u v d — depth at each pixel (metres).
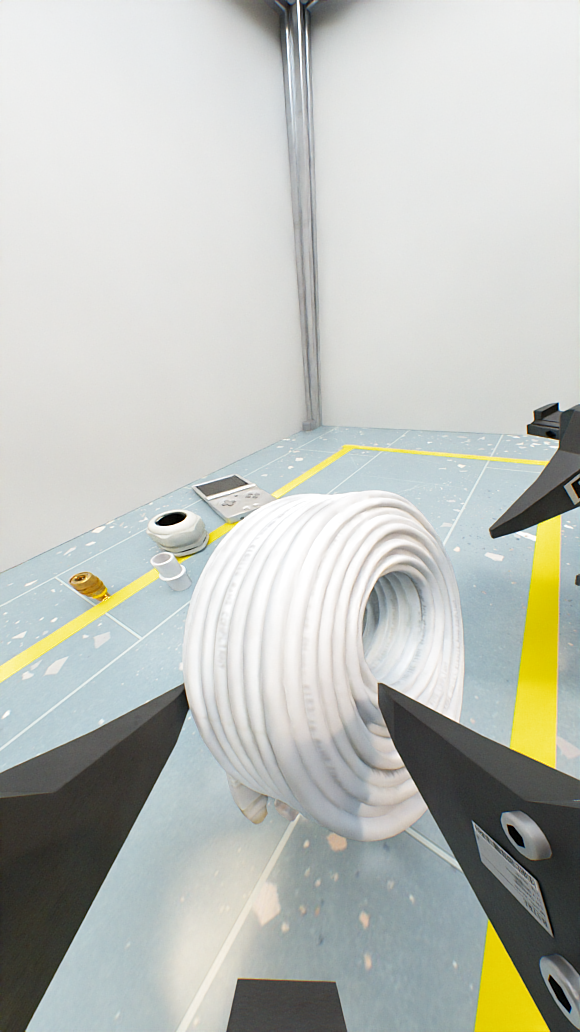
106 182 0.311
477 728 0.178
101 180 0.307
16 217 0.273
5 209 0.267
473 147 0.383
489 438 0.586
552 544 0.307
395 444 0.617
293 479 0.523
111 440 0.417
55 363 0.336
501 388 0.546
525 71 0.332
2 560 0.371
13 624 0.296
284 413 0.702
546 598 0.251
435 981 0.112
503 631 0.230
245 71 0.369
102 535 0.429
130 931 0.129
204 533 0.368
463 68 0.349
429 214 0.443
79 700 0.221
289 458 0.616
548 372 0.498
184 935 0.127
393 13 0.348
